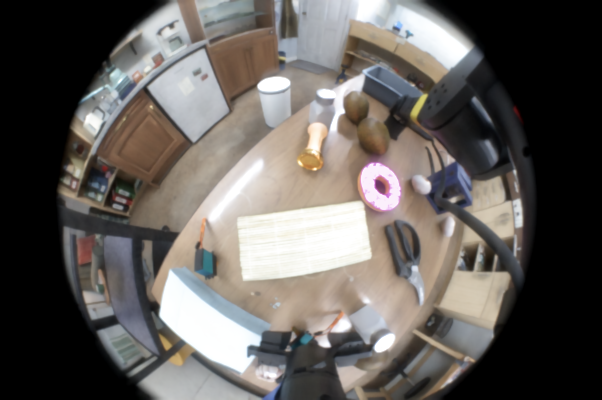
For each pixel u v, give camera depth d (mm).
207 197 255
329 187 267
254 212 251
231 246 234
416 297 210
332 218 242
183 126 866
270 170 272
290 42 1265
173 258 219
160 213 957
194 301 160
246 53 846
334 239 234
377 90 320
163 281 202
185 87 608
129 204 841
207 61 562
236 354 137
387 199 229
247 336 151
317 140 251
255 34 679
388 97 315
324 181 269
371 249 240
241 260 219
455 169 171
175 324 139
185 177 1051
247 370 158
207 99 875
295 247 231
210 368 558
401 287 219
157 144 746
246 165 273
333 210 245
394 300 212
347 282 224
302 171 273
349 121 315
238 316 178
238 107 1275
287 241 232
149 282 770
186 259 221
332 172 275
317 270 220
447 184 191
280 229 236
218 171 1069
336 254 227
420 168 293
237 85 1155
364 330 148
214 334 146
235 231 241
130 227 265
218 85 848
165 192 1010
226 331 150
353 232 237
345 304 213
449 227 213
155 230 404
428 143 326
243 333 152
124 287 214
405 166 290
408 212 260
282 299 214
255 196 258
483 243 525
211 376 443
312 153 225
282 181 267
